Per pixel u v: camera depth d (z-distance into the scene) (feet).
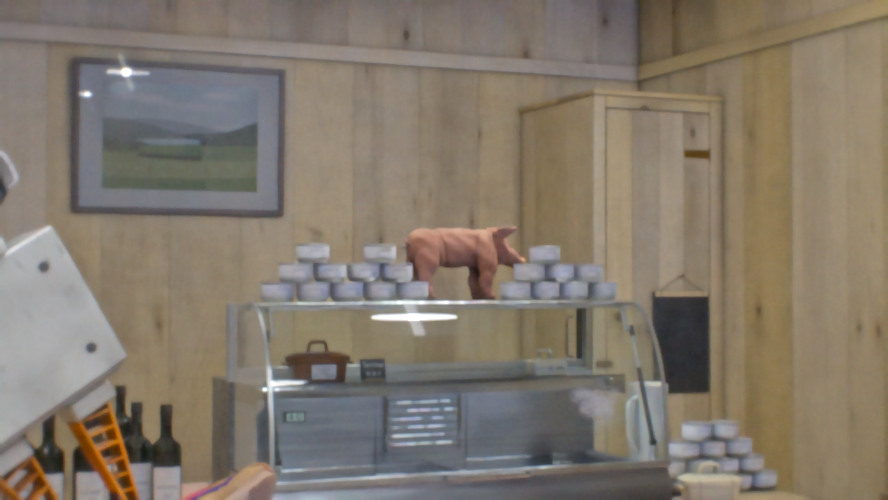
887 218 15.377
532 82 19.797
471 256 12.032
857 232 15.851
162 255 17.615
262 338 10.376
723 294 18.379
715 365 18.299
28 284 2.431
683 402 18.087
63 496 10.175
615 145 17.762
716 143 18.382
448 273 19.204
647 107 17.966
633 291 17.820
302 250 11.055
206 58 17.897
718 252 18.357
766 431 17.454
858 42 15.866
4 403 2.378
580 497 11.108
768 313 17.438
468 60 19.330
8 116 16.896
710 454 12.244
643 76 20.268
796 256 16.911
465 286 19.304
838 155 16.178
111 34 17.356
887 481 15.335
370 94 18.798
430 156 19.132
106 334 2.520
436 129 19.178
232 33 18.042
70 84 17.201
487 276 12.016
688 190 18.192
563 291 12.022
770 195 17.423
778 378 17.230
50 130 17.092
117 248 17.388
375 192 18.796
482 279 12.020
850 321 15.952
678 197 18.126
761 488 12.474
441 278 19.159
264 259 18.151
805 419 16.714
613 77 20.264
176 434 17.634
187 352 17.714
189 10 17.822
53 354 2.447
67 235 17.147
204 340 17.806
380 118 18.849
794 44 16.989
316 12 18.514
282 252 18.252
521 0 19.752
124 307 17.407
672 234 18.077
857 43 15.883
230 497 2.455
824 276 16.400
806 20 16.674
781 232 17.201
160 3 17.674
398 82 18.966
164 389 17.588
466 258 11.991
